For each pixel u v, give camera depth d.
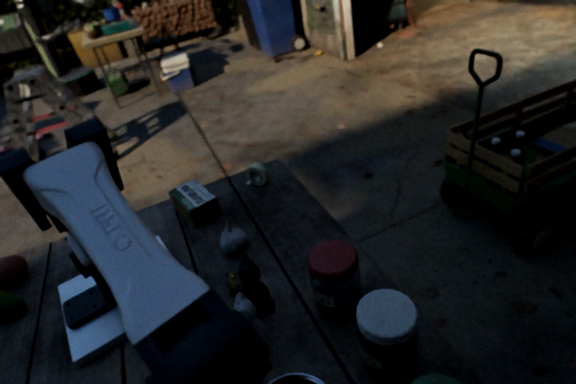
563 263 1.584
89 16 6.225
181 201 0.870
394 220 1.973
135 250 0.301
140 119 3.809
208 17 6.529
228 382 0.274
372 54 4.258
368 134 2.765
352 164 2.474
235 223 0.854
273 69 4.409
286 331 0.605
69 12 6.179
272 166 1.030
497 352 1.329
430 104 2.996
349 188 2.266
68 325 0.653
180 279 0.295
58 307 0.731
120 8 4.304
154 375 0.256
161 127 3.541
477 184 1.625
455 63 3.614
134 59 6.100
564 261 1.591
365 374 0.528
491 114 1.763
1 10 5.773
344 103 3.285
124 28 3.894
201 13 6.477
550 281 1.525
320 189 2.307
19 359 0.646
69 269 0.819
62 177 0.323
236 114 3.489
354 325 0.594
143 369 0.591
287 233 0.797
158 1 6.374
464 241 1.775
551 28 3.976
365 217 2.030
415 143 2.557
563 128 1.840
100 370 0.602
